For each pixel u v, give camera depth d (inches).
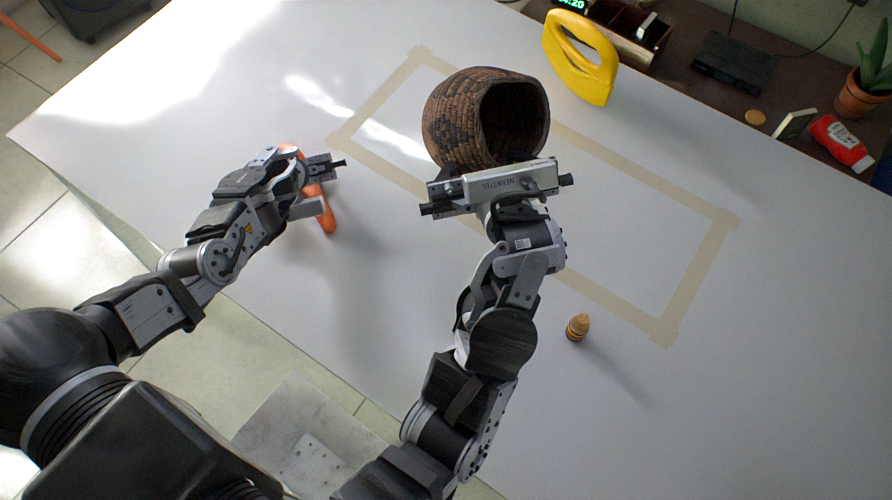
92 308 24.28
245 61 49.35
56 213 78.07
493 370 23.32
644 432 36.81
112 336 23.93
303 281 40.86
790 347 39.33
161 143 45.66
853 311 40.50
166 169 44.64
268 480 22.55
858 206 44.13
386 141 46.05
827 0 61.86
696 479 35.66
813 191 44.64
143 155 45.16
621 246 42.39
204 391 68.28
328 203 43.57
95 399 20.62
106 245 76.16
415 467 23.44
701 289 41.04
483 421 23.87
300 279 40.92
